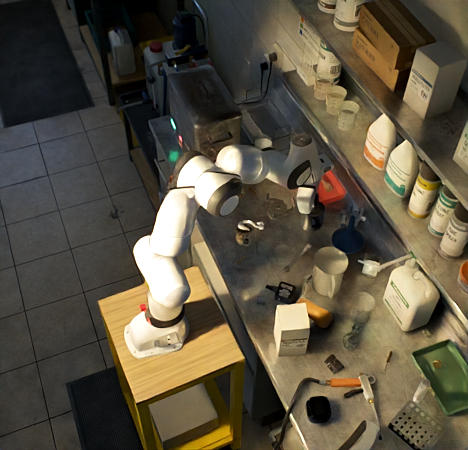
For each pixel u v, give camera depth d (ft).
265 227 7.745
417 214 5.978
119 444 8.898
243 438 8.983
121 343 7.006
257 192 8.126
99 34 12.380
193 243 9.266
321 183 8.222
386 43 5.426
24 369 9.648
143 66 13.899
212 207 5.601
